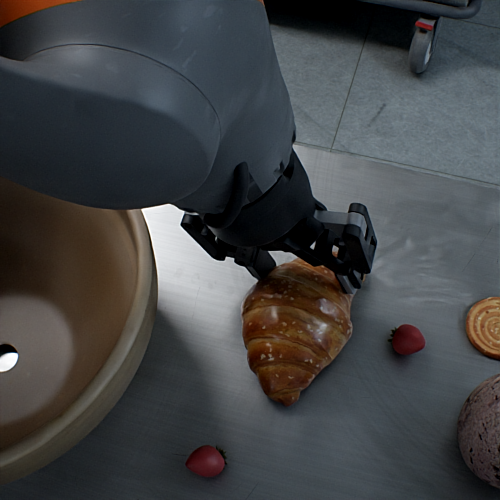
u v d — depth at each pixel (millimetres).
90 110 296
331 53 2033
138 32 302
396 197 678
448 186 683
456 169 1787
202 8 313
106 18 301
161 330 611
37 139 304
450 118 1882
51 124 299
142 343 481
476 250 642
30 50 312
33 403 568
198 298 627
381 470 538
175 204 437
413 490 528
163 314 619
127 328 466
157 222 672
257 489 534
